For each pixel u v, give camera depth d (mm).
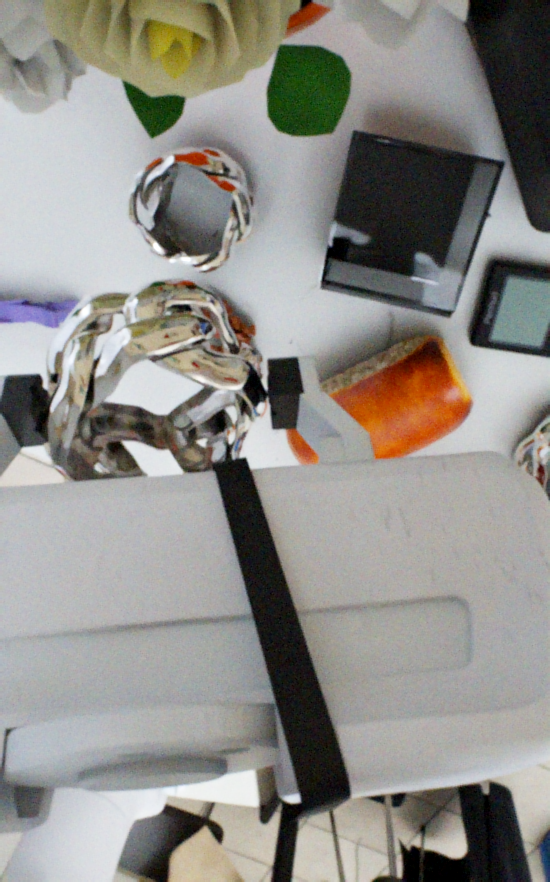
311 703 107
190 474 148
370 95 344
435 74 334
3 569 131
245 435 195
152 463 486
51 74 217
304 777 99
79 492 143
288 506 141
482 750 104
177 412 234
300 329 414
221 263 362
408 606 130
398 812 1987
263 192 378
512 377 402
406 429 372
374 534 137
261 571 126
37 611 126
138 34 173
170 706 104
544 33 295
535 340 375
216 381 175
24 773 111
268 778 2028
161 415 239
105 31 189
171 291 182
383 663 123
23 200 408
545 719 107
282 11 190
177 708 104
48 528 137
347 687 117
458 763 103
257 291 407
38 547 135
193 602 128
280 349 423
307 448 400
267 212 383
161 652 124
